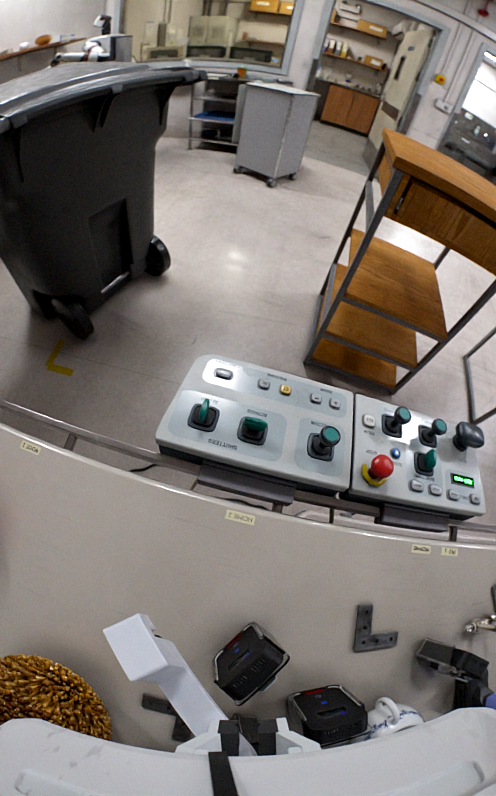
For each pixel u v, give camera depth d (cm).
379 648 28.2
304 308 157.9
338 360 137.9
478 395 152.1
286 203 208.5
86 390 122.3
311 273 171.9
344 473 36.7
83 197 80.4
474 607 30.9
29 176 57.0
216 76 175.1
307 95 150.5
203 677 25.2
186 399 38.8
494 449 137.9
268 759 6.2
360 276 105.3
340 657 27.6
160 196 194.9
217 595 29.7
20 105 40.7
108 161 77.4
